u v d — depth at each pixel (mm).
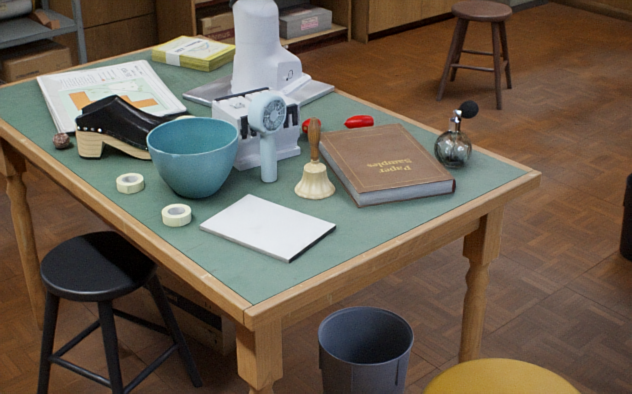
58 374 2375
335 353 2226
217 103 1829
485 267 1896
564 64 4667
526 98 4213
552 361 2408
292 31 4778
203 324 2457
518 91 4299
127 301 2693
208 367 2404
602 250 2937
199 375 2320
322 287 1438
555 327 2550
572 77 4482
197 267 1472
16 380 2350
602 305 2647
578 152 3650
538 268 2842
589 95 4250
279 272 1457
